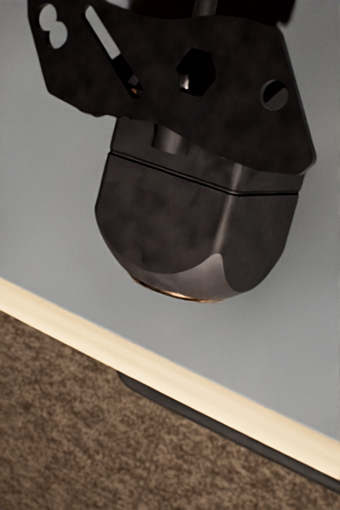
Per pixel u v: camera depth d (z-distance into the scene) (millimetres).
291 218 225
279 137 178
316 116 223
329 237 224
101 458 1363
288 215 223
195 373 243
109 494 1362
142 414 1326
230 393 242
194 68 197
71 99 198
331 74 220
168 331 245
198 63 197
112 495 1360
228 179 198
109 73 194
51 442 1402
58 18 199
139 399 1326
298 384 230
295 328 229
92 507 1377
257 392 235
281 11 224
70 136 254
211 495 1286
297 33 223
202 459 1288
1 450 1447
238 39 180
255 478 1253
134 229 209
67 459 1391
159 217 206
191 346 242
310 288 227
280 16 225
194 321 242
